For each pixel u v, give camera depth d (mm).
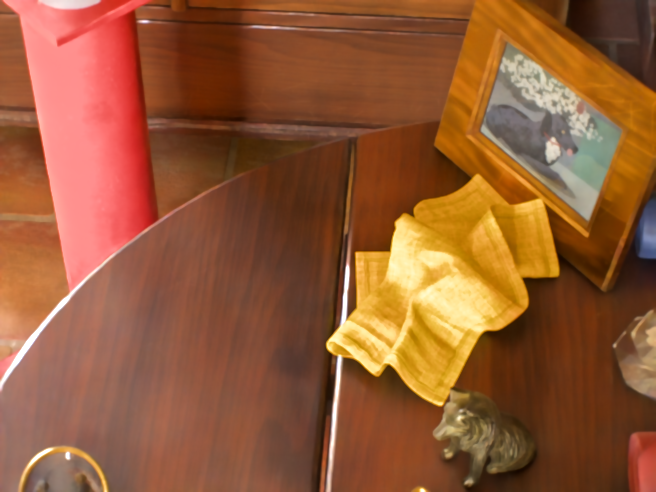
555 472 1297
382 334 1382
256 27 2298
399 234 1431
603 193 1399
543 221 1461
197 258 1465
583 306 1422
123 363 1379
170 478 1295
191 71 2369
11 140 2636
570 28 2837
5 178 2573
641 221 1479
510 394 1353
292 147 2622
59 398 1353
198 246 1475
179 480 1293
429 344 1373
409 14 2258
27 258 2450
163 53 2347
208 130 2442
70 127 1787
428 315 1388
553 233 1458
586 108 1398
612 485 1288
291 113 2415
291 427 1330
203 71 2367
